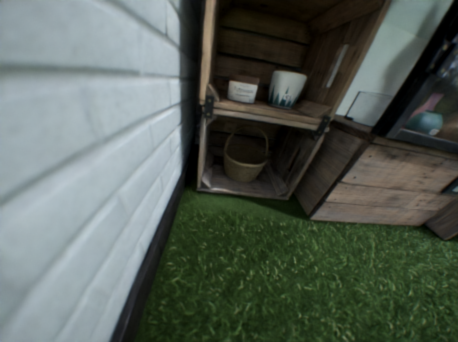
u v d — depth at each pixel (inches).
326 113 14.66
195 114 26.43
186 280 11.65
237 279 12.59
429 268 15.13
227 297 11.34
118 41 5.16
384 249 16.93
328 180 16.86
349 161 14.52
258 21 18.20
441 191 15.91
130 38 5.80
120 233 7.23
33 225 3.15
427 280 13.84
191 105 21.42
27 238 3.02
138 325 9.02
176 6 10.01
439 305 11.43
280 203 22.19
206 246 14.82
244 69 21.45
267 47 19.84
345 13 12.58
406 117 10.33
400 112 10.34
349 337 9.76
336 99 13.92
